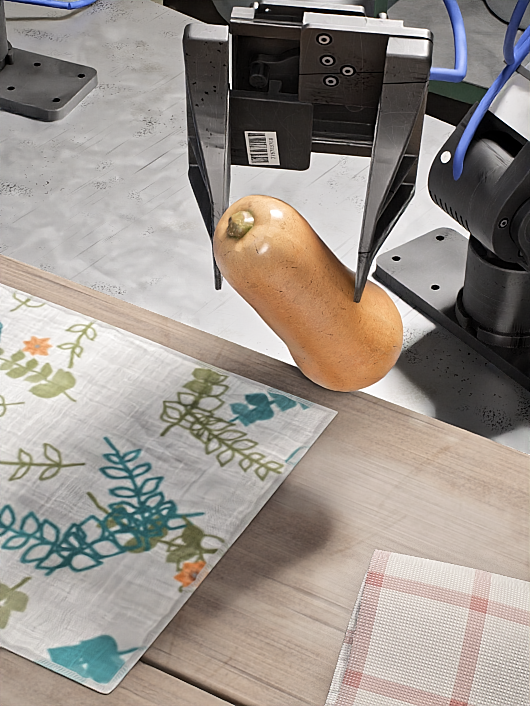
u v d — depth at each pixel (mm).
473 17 2431
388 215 871
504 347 1136
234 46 840
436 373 1131
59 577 876
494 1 2416
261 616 859
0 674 830
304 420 967
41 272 1069
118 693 822
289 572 882
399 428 965
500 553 893
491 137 1078
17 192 1282
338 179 1299
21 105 1358
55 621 854
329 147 885
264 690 824
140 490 924
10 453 945
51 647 842
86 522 906
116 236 1241
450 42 2378
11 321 1031
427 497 924
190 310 1178
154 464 939
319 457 946
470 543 898
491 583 834
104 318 1036
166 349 1013
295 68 852
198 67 816
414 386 1121
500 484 932
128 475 933
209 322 1168
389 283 1199
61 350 1011
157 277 1205
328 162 1316
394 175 828
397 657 810
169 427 962
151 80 1403
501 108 1070
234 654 841
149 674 831
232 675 831
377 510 916
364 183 1295
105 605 862
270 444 952
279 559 889
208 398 981
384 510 916
